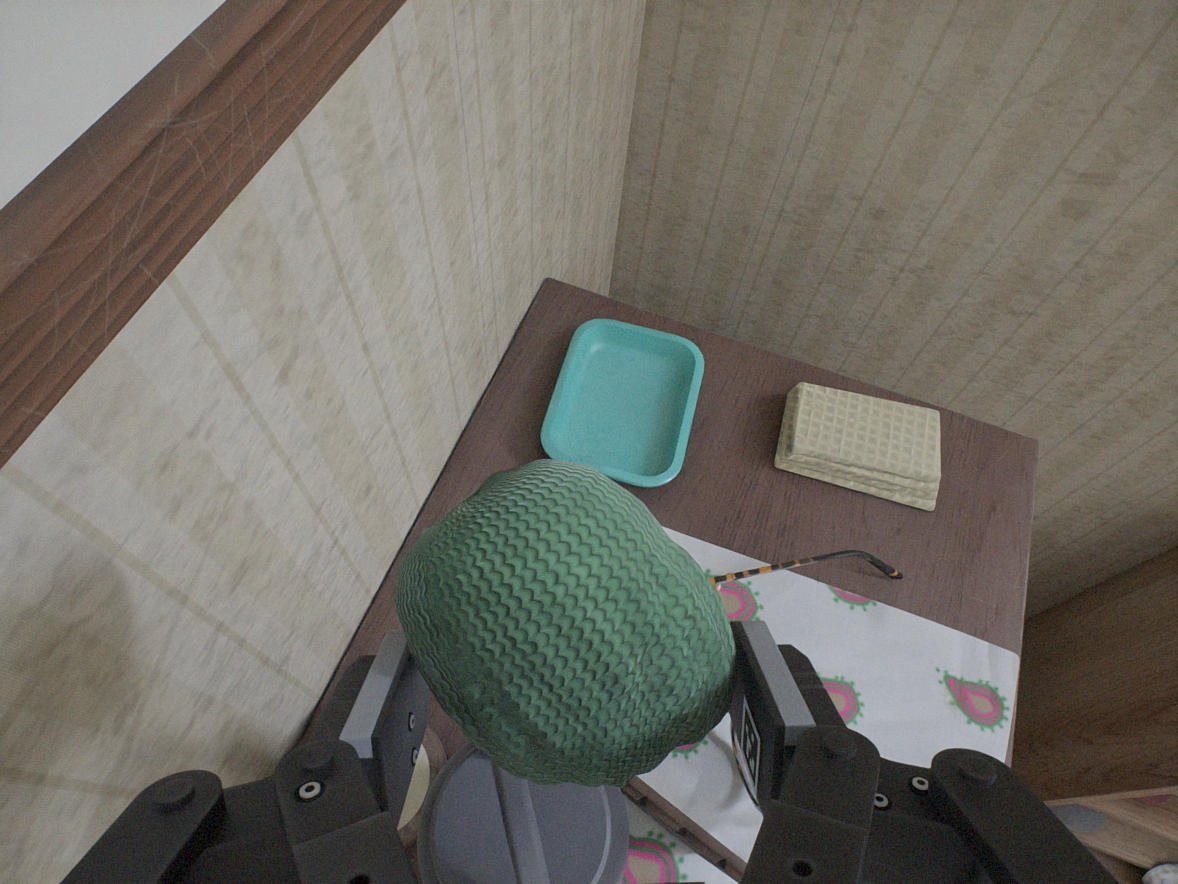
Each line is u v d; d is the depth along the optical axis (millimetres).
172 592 267
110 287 166
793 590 493
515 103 420
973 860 108
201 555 276
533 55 421
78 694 237
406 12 283
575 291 603
